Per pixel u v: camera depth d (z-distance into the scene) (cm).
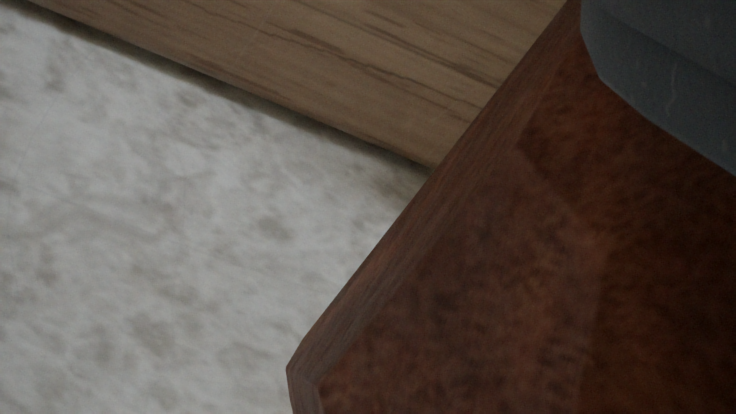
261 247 32.5
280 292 32.0
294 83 34.3
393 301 10.0
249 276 31.9
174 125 33.5
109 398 28.5
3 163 30.7
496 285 9.0
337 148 35.4
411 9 33.1
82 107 32.6
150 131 33.1
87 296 29.7
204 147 33.5
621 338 8.0
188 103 34.1
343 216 34.2
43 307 29.0
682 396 7.8
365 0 32.9
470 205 9.4
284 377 30.7
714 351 7.8
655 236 8.0
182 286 30.9
